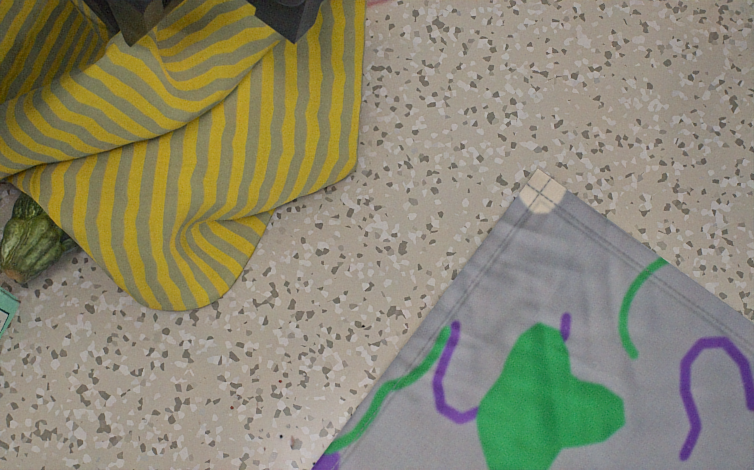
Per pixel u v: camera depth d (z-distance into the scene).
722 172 0.499
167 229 0.448
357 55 0.485
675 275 0.485
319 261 0.487
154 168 0.451
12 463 0.465
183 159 0.453
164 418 0.470
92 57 0.482
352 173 0.497
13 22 0.511
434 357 0.476
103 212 0.446
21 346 0.477
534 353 0.476
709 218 0.493
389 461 0.465
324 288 0.484
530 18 0.516
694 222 0.493
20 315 0.480
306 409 0.471
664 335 0.479
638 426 0.469
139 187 0.448
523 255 0.487
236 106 0.463
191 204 0.449
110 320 0.480
